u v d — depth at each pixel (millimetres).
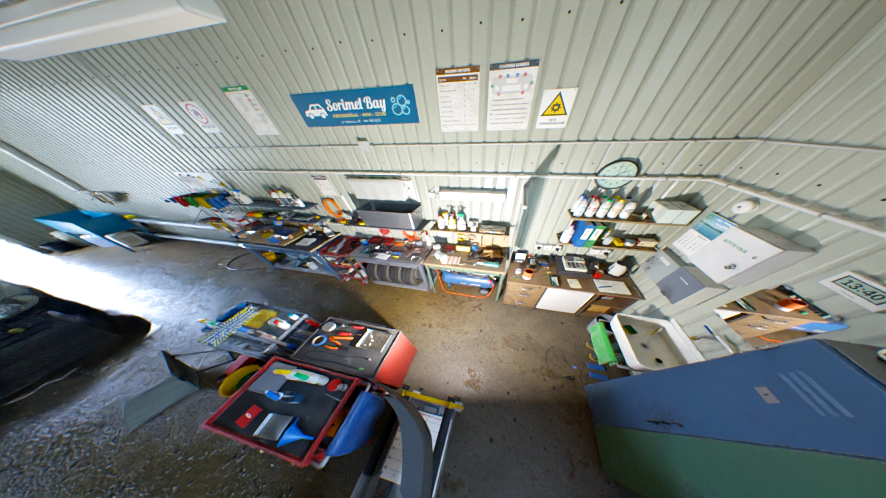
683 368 914
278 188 2455
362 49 1248
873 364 504
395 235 2691
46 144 2735
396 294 2814
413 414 982
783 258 932
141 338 2337
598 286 1954
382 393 1626
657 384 1030
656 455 967
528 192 1779
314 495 1295
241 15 1242
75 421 1674
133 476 1395
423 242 2629
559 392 1740
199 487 1341
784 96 1040
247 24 1270
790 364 602
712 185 1398
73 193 3782
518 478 1329
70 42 700
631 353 1338
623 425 1206
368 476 973
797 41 911
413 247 2518
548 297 2230
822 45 902
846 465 486
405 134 1609
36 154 2982
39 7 609
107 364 2085
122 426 1636
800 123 1012
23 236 3910
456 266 2138
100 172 3013
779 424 602
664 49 1005
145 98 1852
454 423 1583
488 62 1182
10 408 1773
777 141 1072
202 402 1763
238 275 3302
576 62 1101
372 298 2763
